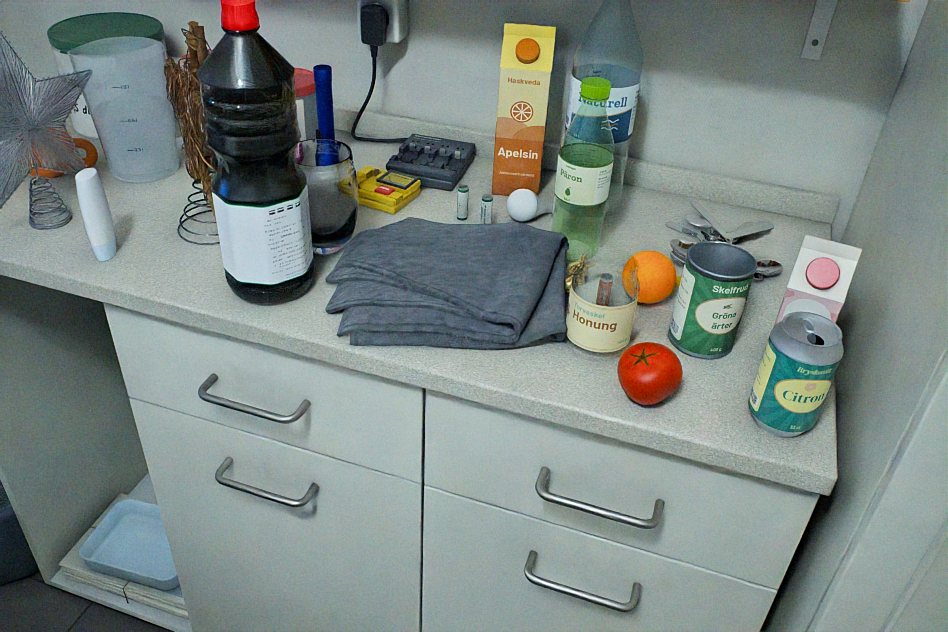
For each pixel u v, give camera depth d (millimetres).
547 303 923
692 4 1075
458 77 1241
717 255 899
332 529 1114
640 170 1210
